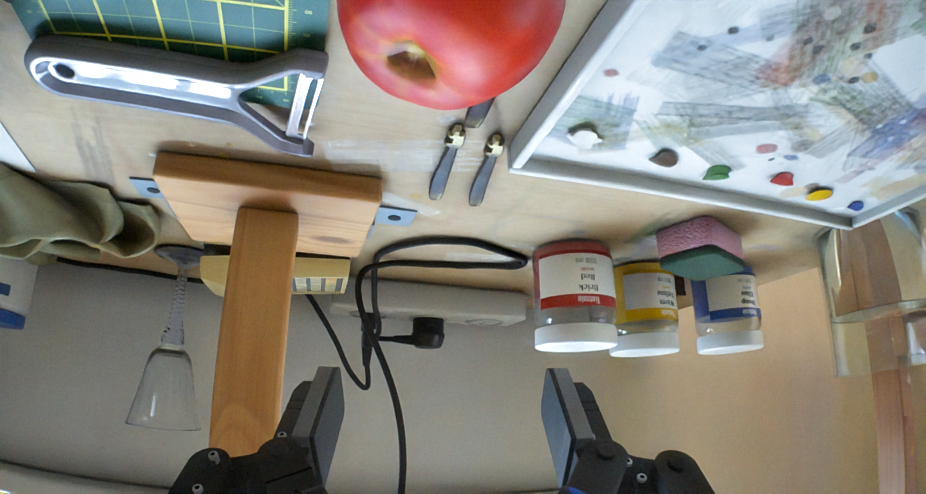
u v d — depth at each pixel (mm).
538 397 658
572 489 100
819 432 809
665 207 326
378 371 605
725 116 203
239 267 278
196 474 106
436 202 328
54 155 253
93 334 510
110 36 160
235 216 308
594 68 168
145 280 549
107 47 158
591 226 365
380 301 514
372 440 576
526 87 205
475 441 613
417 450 588
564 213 342
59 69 165
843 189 264
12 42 156
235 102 196
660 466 111
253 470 115
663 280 438
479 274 503
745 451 738
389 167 280
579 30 170
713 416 738
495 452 616
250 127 211
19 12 138
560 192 308
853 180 251
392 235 393
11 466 417
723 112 200
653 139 227
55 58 151
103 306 523
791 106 189
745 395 773
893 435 454
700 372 756
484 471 604
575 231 376
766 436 762
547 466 630
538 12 100
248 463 117
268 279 281
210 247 390
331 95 213
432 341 528
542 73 196
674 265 353
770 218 337
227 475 109
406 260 454
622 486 112
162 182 257
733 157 238
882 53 145
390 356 616
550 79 199
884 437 466
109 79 173
